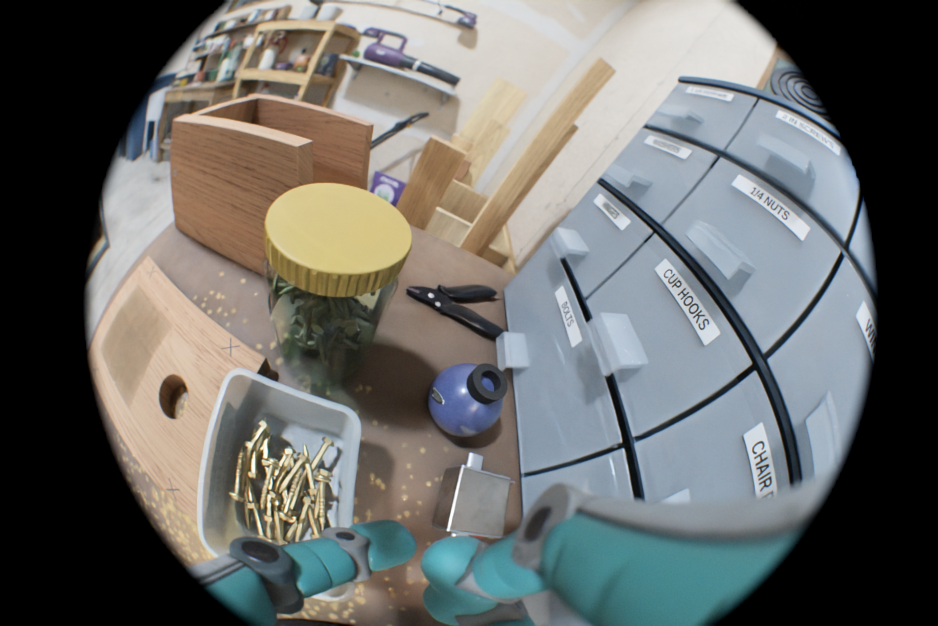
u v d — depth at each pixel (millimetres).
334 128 186
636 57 487
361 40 873
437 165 473
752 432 53
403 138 1509
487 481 148
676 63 304
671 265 136
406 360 214
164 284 78
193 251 124
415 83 1210
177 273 103
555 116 369
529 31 915
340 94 1172
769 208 65
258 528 55
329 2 486
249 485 66
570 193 670
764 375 61
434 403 165
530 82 1220
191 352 83
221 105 83
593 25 789
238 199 117
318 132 185
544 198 817
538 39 959
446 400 160
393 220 120
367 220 109
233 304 139
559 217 683
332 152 205
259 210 129
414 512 130
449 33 935
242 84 659
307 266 75
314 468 103
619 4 555
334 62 884
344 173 225
